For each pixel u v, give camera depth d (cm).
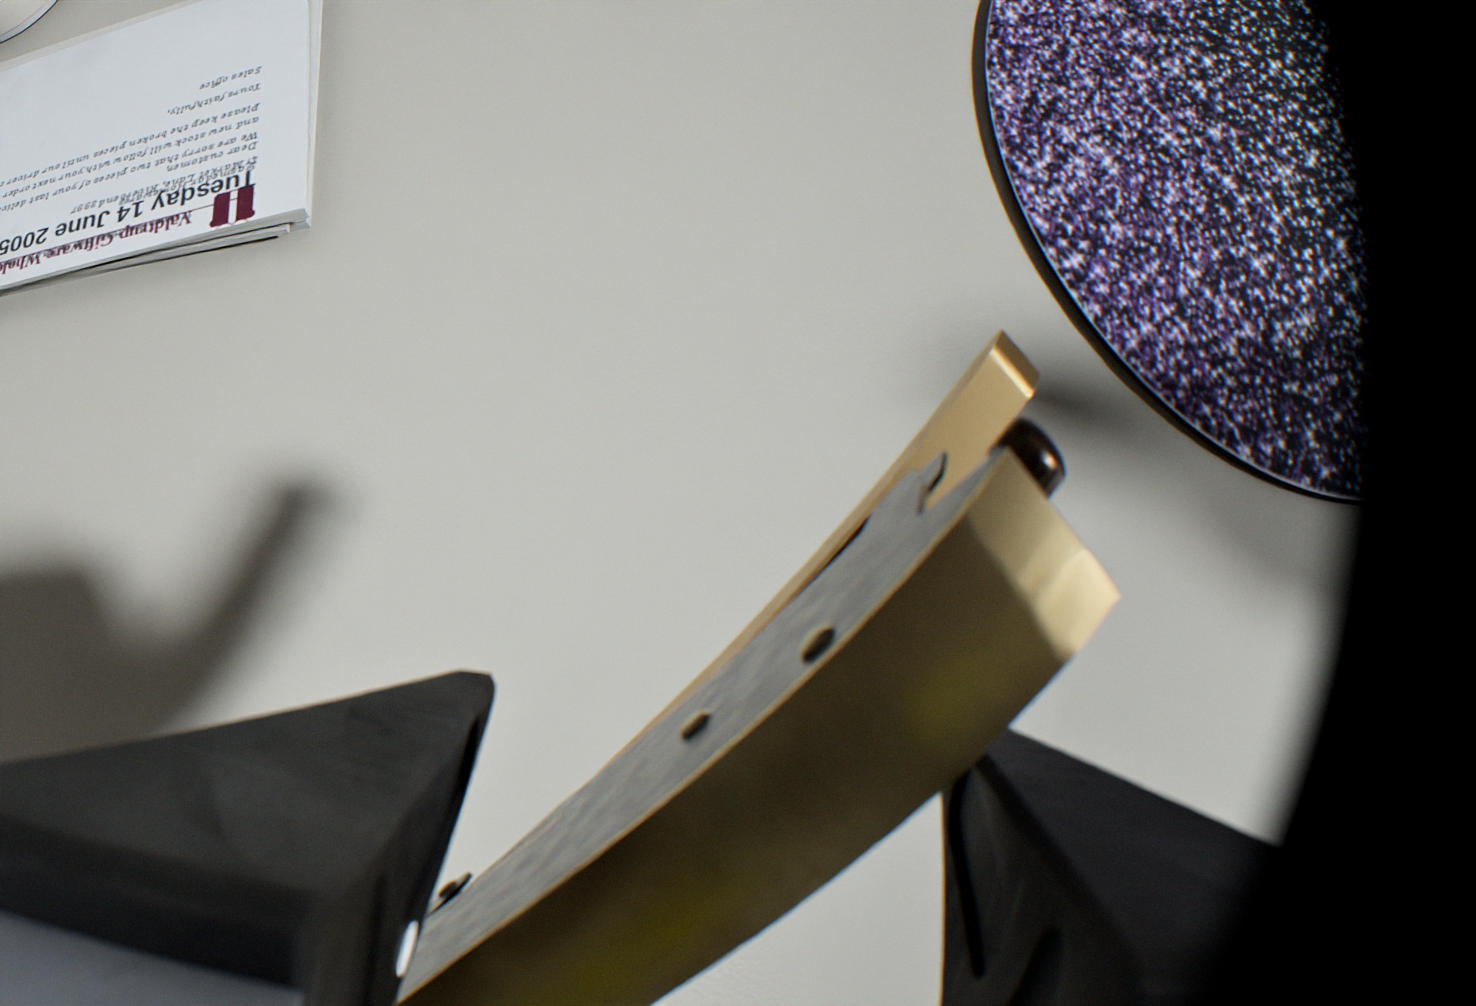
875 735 6.2
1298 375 13.3
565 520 23.7
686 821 7.3
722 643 20.3
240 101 34.3
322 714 9.4
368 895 6.6
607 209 26.8
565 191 27.8
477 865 20.9
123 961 5.9
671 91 27.3
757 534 20.9
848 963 15.5
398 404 27.6
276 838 6.6
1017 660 5.6
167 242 33.0
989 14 22.0
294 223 31.9
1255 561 13.1
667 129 26.8
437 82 32.0
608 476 23.6
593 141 28.0
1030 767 6.6
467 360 27.1
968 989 5.7
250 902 5.8
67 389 33.9
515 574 23.7
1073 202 18.7
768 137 25.0
